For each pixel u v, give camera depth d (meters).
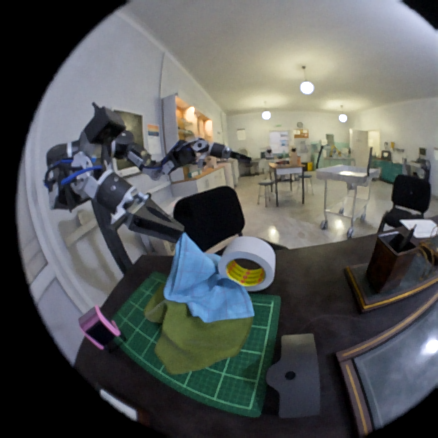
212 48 1.438
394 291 0.198
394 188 1.233
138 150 0.423
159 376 0.089
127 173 0.992
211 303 0.249
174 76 1.605
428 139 2.304
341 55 1.599
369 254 0.344
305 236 1.827
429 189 0.891
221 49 1.524
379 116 4.203
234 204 1.020
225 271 0.277
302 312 0.231
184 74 1.918
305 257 0.381
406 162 3.505
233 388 0.101
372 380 0.067
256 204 3.101
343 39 1.102
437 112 1.561
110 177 0.135
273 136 10.537
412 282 0.196
